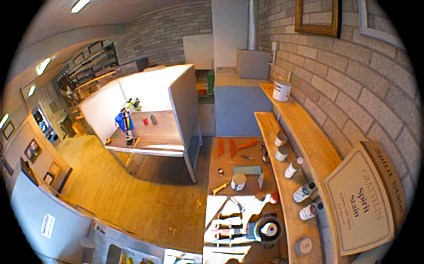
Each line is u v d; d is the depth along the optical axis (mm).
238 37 1360
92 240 481
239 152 1258
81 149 2579
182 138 1206
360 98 224
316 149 391
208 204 874
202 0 1313
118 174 2033
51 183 1106
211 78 1824
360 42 135
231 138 1420
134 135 1619
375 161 109
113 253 500
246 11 1084
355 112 259
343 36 206
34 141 771
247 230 654
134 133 1654
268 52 1081
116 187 1809
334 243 134
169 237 1269
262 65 1080
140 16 1439
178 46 1960
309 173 563
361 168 144
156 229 1341
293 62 675
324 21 268
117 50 1888
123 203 1592
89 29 840
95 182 1824
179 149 1387
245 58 1054
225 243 631
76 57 1702
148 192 1795
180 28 1716
